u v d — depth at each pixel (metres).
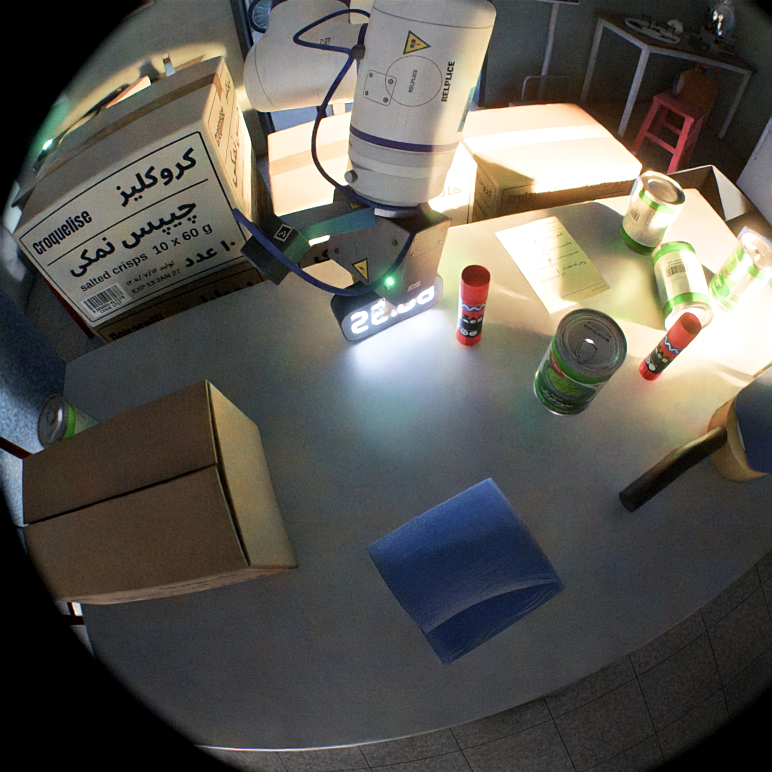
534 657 0.340
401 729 0.295
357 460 0.438
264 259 0.293
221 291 0.612
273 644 0.334
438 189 0.358
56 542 0.235
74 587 0.222
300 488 0.420
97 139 0.382
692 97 2.097
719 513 0.406
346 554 0.390
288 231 0.296
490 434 0.455
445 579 0.339
